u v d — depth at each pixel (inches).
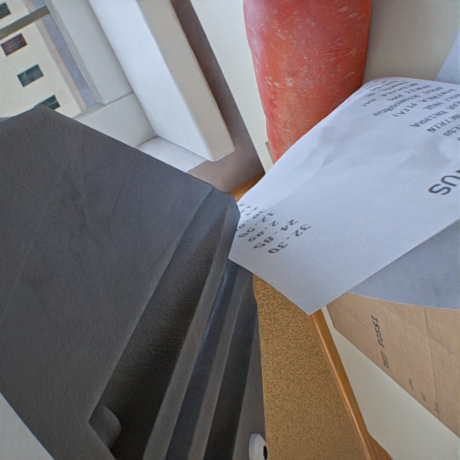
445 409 9.14
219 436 2.21
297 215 2.85
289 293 2.11
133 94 17.79
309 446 18.49
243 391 2.46
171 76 11.35
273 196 3.38
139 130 18.35
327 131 3.89
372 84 4.66
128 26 12.39
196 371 2.10
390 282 4.34
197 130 12.06
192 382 2.04
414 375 9.84
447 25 4.27
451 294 4.36
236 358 2.69
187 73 11.40
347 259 2.19
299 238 2.56
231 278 2.81
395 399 12.51
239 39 9.06
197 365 2.14
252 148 13.63
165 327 1.99
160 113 15.17
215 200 2.89
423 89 4.00
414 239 2.13
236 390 2.48
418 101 3.75
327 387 17.62
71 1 15.70
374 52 5.63
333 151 3.50
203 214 2.70
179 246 2.39
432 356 8.49
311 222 2.68
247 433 2.34
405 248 2.09
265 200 3.40
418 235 2.15
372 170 2.98
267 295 14.97
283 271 2.31
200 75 11.55
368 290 4.20
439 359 8.26
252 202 3.54
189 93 11.59
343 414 18.65
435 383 8.98
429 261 4.66
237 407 2.36
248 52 9.05
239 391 2.47
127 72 16.57
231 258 2.74
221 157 12.54
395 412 13.16
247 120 11.33
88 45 16.50
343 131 3.72
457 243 4.81
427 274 4.52
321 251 2.34
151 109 16.27
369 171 2.99
